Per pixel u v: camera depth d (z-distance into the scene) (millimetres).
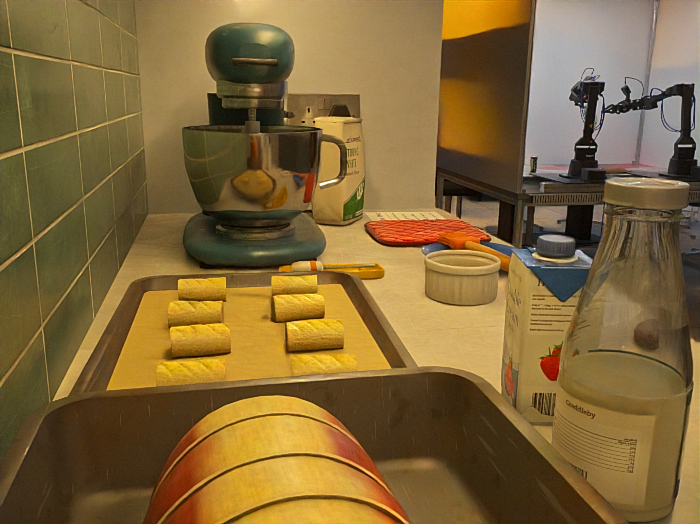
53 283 543
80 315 643
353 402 430
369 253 1026
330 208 1225
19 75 471
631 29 4217
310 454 262
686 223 6057
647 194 353
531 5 2867
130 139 1082
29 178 485
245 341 646
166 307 744
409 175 1412
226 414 299
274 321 703
